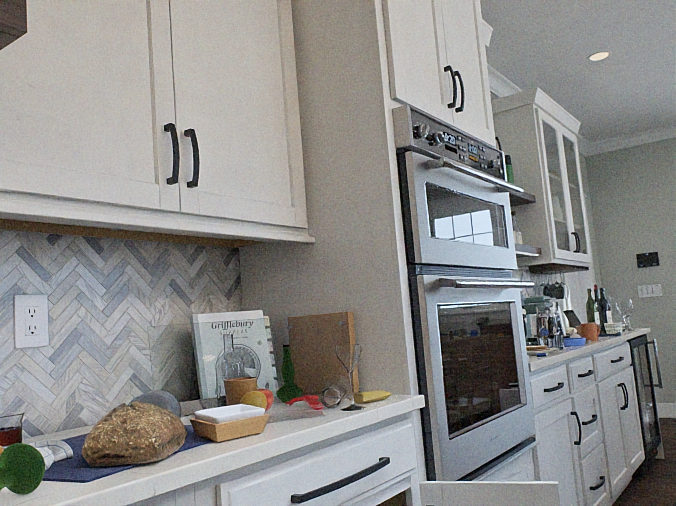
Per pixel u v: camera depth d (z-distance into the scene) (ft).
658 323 19.206
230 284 6.500
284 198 5.822
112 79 4.416
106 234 5.365
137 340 5.480
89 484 2.915
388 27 5.822
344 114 5.922
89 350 5.092
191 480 3.176
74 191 4.026
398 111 5.724
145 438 3.204
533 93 12.955
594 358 10.355
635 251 19.681
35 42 3.972
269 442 3.677
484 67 7.784
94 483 2.927
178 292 5.923
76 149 4.110
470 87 7.380
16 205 3.695
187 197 4.805
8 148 3.738
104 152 4.282
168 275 5.854
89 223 4.165
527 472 7.170
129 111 4.500
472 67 7.522
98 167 4.228
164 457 3.306
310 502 4.003
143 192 4.472
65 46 4.144
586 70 14.042
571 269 14.190
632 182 19.822
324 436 4.105
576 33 12.091
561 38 12.261
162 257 5.823
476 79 7.580
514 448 6.789
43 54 4.006
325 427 4.127
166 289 5.813
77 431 4.753
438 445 5.338
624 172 19.976
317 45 6.157
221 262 6.436
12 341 4.597
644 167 19.635
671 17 11.741
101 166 4.248
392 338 5.500
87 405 5.015
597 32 12.124
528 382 7.319
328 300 5.937
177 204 4.715
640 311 19.520
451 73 6.657
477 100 7.514
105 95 4.350
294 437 3.862
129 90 4.525
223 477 3.526
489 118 7.690
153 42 4.732
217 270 6.374
